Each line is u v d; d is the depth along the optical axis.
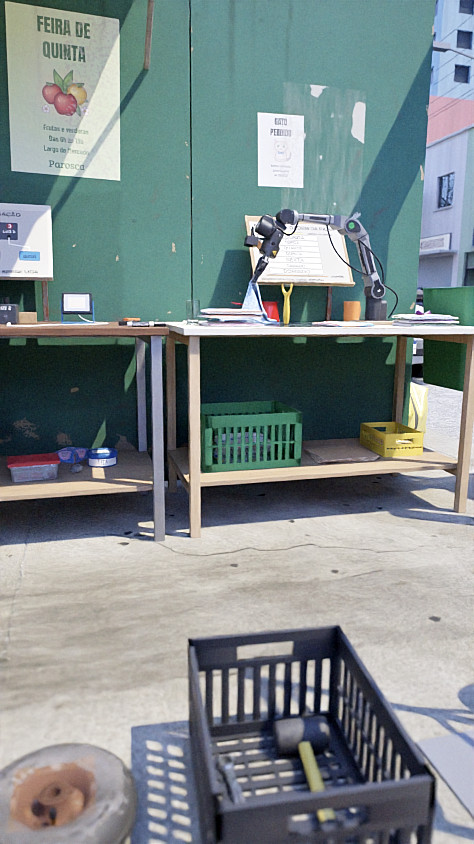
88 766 1.008
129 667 1.405
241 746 1.150
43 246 2.307
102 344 2.578
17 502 2.548
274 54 2.538
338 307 2.836
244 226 2.644
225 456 2.321
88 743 1.162
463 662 1.439
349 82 2.646
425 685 1.351
